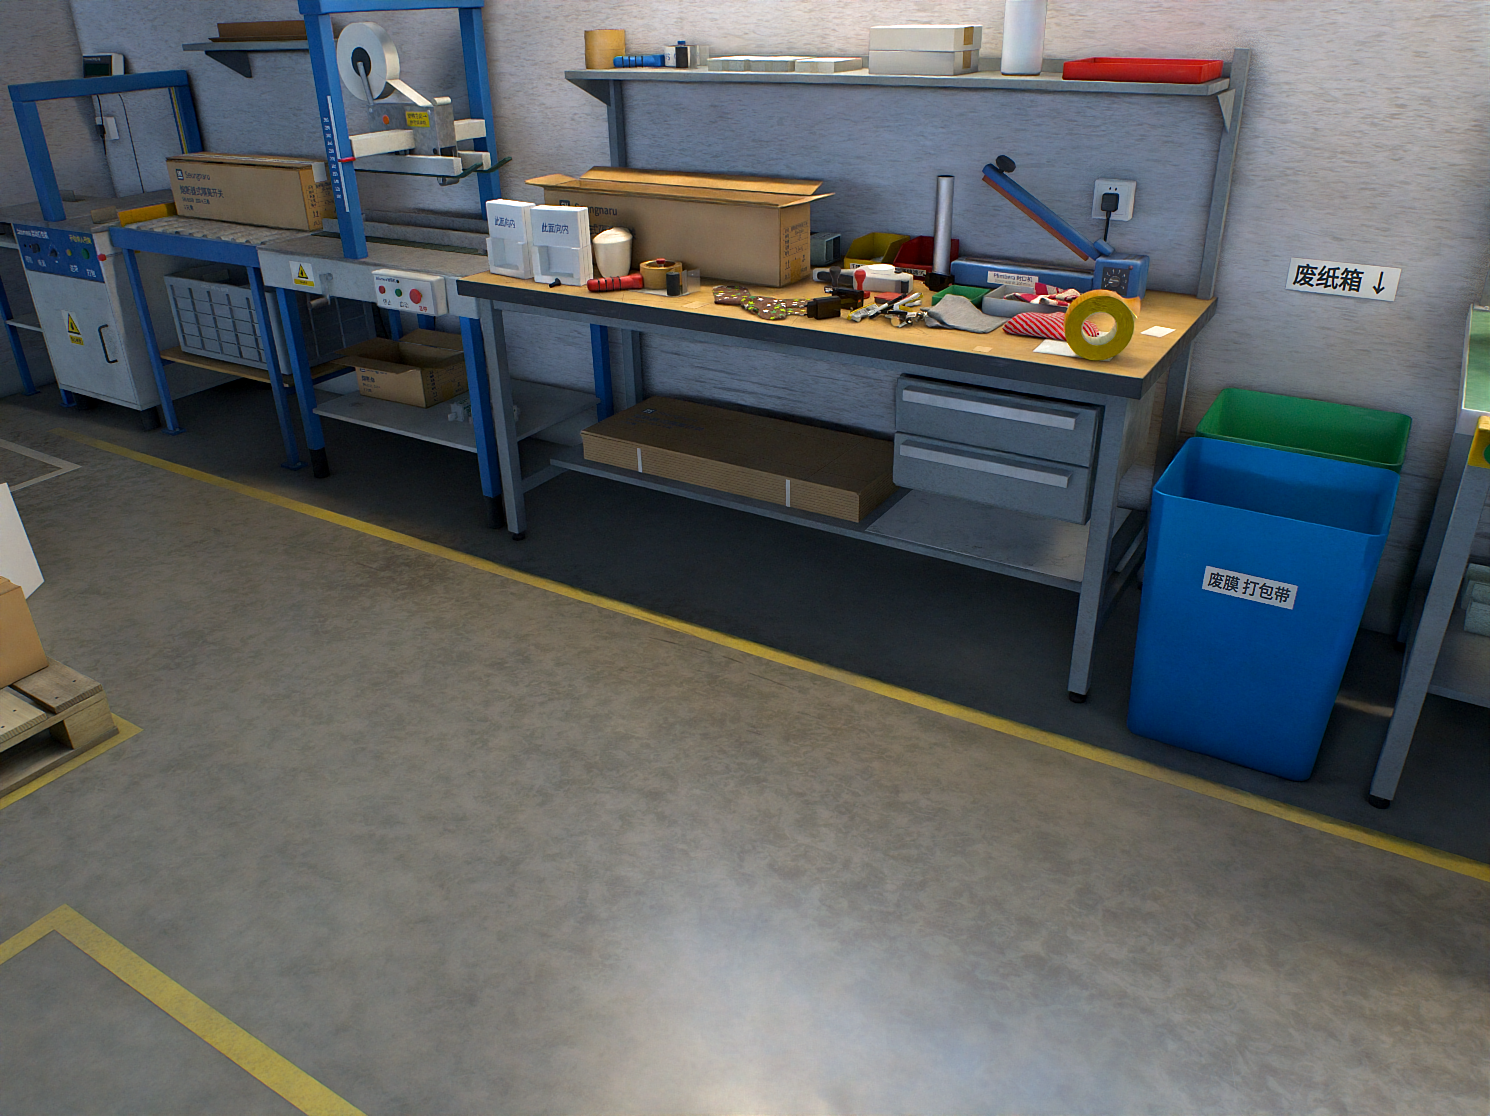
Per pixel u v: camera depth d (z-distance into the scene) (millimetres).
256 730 2367
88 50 4400
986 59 2572
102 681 2550
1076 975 1734
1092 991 1705
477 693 2480
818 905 1883
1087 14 2434
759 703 2424
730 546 3111
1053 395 2160
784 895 1906
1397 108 2197
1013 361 2121
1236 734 2163
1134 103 2457
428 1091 1570
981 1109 1527
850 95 2800
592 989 1731
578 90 3229
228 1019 1685
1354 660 2521
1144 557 2687
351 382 4331
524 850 2019
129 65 4296
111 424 4145
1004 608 2770
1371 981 1702
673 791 2162
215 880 1959
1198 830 2026
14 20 4192
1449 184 2201
